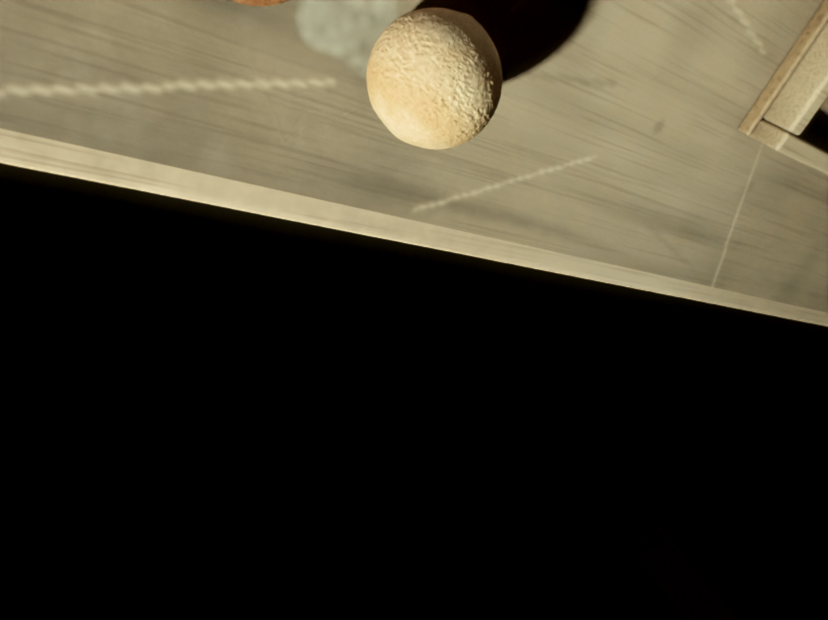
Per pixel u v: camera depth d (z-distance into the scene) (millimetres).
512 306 1608
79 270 1101
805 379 1774
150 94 129
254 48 132
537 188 185
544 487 2222
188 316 1242
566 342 1787
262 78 136
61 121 125
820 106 207
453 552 2054
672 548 1460
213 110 136
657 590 1497
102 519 1461
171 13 122
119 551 1545
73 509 1409
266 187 151
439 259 1419
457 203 176
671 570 1457
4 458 1260
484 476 2021
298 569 1901
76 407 1259
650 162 198
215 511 1602
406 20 127
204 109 135
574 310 1718
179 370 1308
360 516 1872
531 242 197
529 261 202
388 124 134
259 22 129
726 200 224
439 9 128
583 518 2321
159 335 1240
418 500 1947
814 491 1728
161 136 134
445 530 2097
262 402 1452
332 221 164
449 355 1619
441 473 1913
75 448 1315
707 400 1646
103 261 1109
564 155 182
